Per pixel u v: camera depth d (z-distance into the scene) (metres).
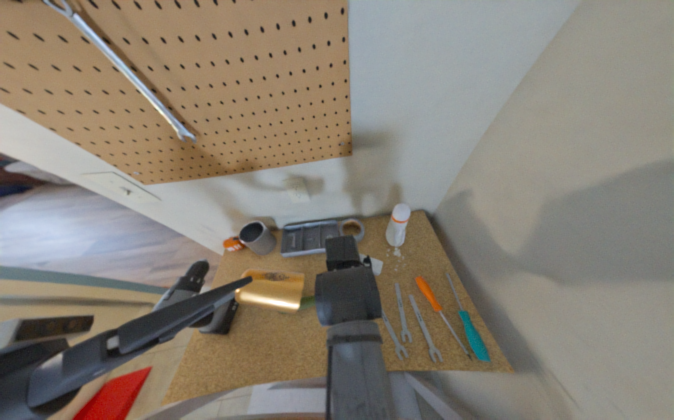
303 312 0.565
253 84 0.330
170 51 0.299
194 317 0.304
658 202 0.274
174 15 0.274
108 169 0.488
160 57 0.305
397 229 0.561
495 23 0.322
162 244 1.998
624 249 0.301
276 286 0.309
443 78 0.368
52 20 0.288
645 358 0.315
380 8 0.290
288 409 0.917
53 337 0.236
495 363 0.452
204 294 0.259
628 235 0.295
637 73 0.281
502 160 0.436
